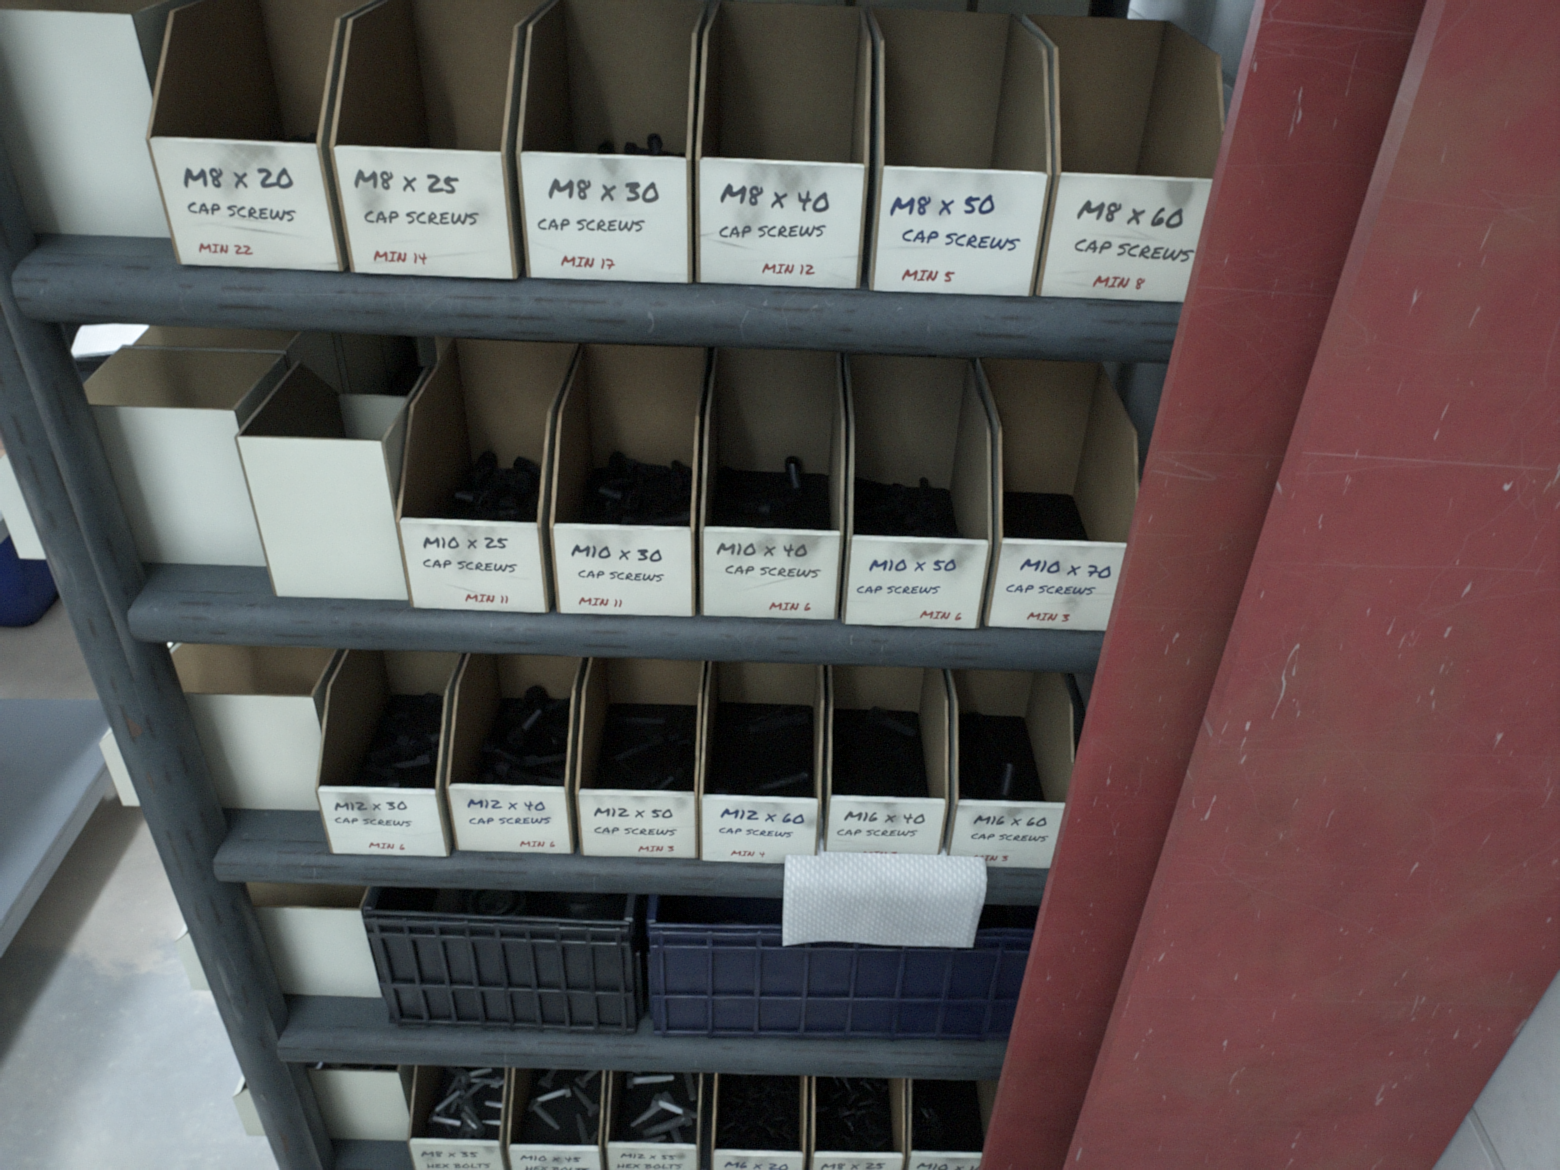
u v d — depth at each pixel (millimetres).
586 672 1170
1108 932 814
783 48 950
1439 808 540
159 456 975
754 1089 1606
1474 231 390
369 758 1235
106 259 834
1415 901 576
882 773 1258
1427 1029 633
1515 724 511
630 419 1134
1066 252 823
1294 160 521
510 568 971
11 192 812
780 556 967
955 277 832
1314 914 582
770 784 1194
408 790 1118
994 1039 1349
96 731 2311
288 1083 1372
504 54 948
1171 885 570
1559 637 485
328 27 940
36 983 2104
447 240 815
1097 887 788
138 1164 1841
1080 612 994
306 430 1053
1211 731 516
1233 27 1096
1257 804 539
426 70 955
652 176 794
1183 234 815
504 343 1090
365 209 803
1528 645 487
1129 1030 635
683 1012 1324
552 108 893
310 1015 1352
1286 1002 621
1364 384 421
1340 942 593
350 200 800
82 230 869
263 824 1189
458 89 963
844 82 964
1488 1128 661
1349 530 456
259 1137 1885
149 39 812
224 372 1054
